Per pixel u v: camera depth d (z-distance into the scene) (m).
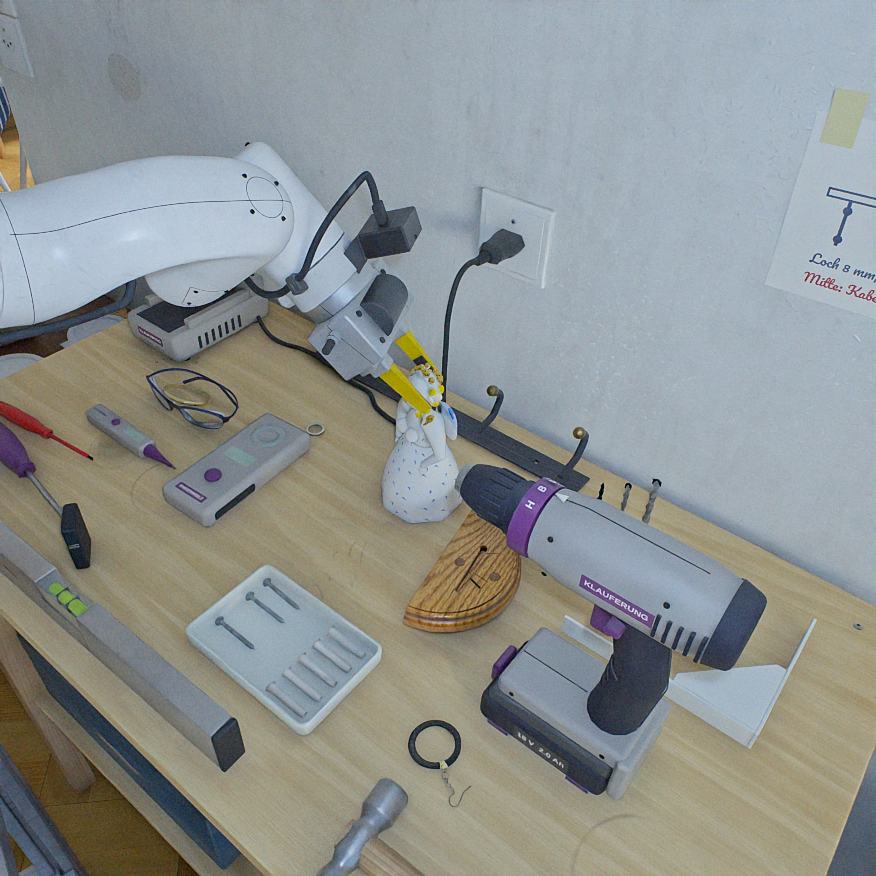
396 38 0.802
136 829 1.328
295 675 0.667
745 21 0.596
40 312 0.505
